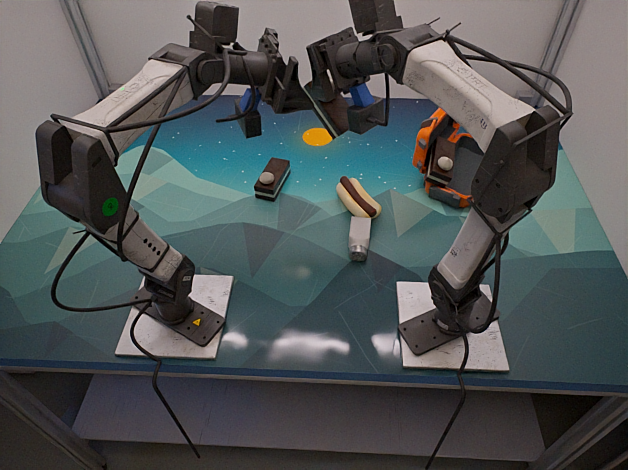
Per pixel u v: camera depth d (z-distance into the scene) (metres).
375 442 1.338
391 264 1.021
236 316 0.935
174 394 1.441
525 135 0.549
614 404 0.940
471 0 1.249
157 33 1.361
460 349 0.869
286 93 0.798
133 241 0.708
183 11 1.310
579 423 1.071
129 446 1.561
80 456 1.358
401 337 0.887
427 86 0.649
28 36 1.151
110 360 0.873
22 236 1.090
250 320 0.928
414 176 1.219
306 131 1.361
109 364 0.877
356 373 0.853
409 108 1.436
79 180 0.572
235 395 1.436
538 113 0.567
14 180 1.116
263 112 1.430
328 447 1.330
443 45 0.652
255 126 0.859
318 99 0.883
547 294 0.963
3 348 0.893
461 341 0.880
